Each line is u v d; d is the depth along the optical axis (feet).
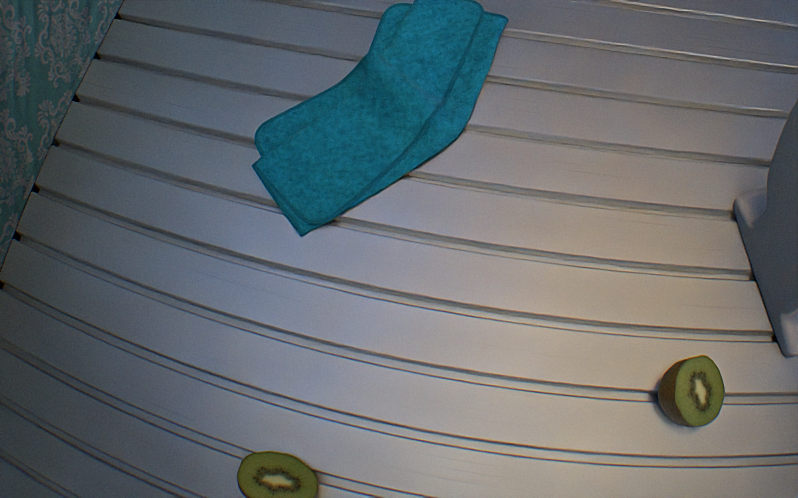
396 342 1.649
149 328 1.606
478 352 1.638
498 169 1.990
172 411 1.457
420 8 2.329
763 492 1.342
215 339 1.612
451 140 2.024
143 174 1.962
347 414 1.523
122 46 2.229
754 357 1.605
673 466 1.422
